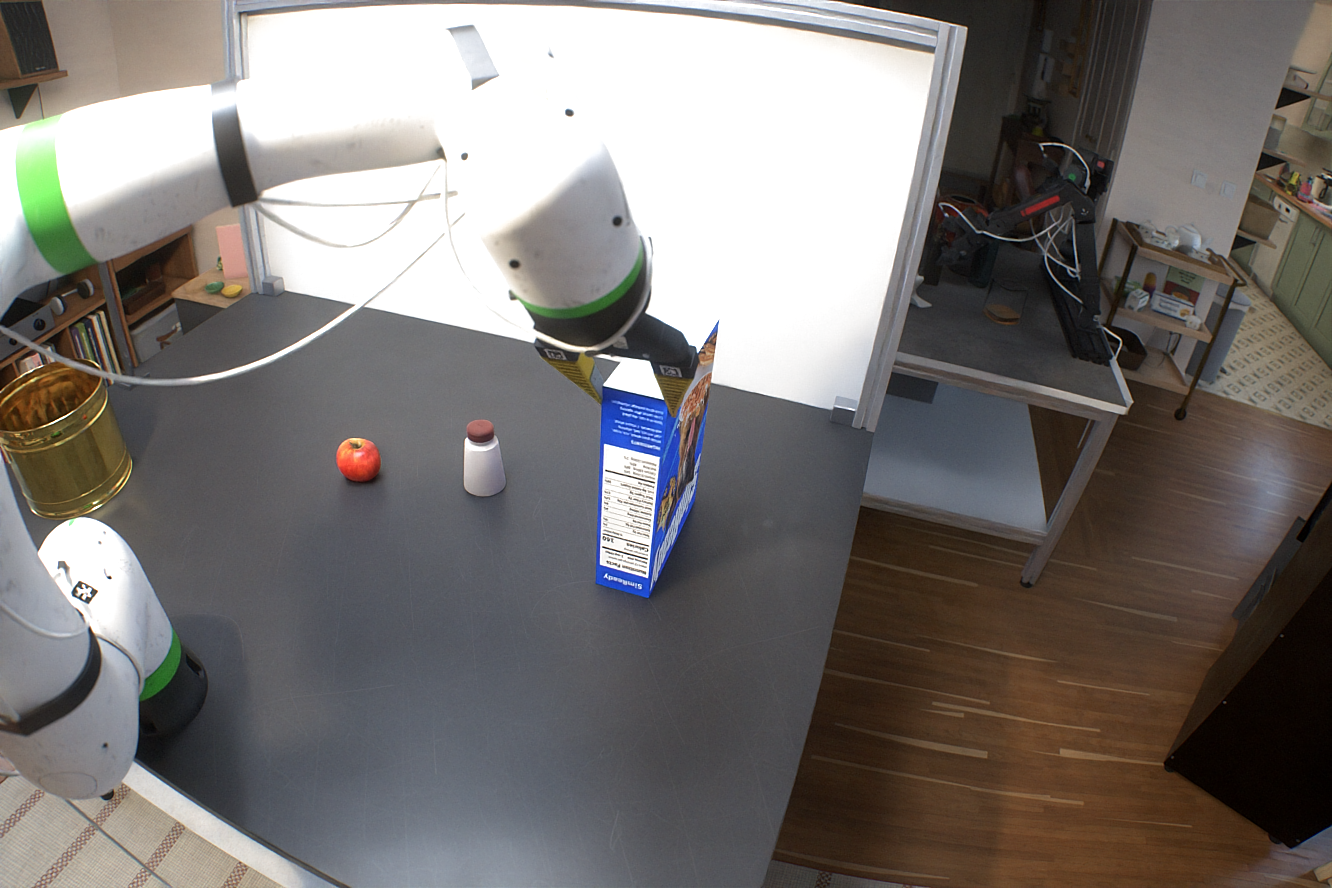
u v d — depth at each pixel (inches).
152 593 26.94
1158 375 123.29
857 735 68.12
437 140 20.31
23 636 15.51
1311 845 53.43
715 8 39.72
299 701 30.59
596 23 43.61
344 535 39.78
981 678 74.21
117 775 19.44
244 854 43.21
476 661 33.92
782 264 49.16
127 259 89.62
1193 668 74.25
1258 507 101.79
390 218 56.32
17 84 68.80
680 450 36.47
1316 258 164.79
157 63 87.55
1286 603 53.22
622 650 35.31
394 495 42.92
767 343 52.69
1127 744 65.92
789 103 43.17
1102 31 129.16
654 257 51.68
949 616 81.65
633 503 34.88
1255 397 134.84
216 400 49.11
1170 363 128.31
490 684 32.92
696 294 52.28
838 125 43.02
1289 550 71.43
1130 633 79.47
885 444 92.97
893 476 87.67
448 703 31.78
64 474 35.98
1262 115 101.08
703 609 37.87
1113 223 121.04
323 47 49.44
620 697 33.03
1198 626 80.05
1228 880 51.13
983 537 93.24
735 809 28.60
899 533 93.02
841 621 80.44
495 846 26.23
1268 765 52.51
